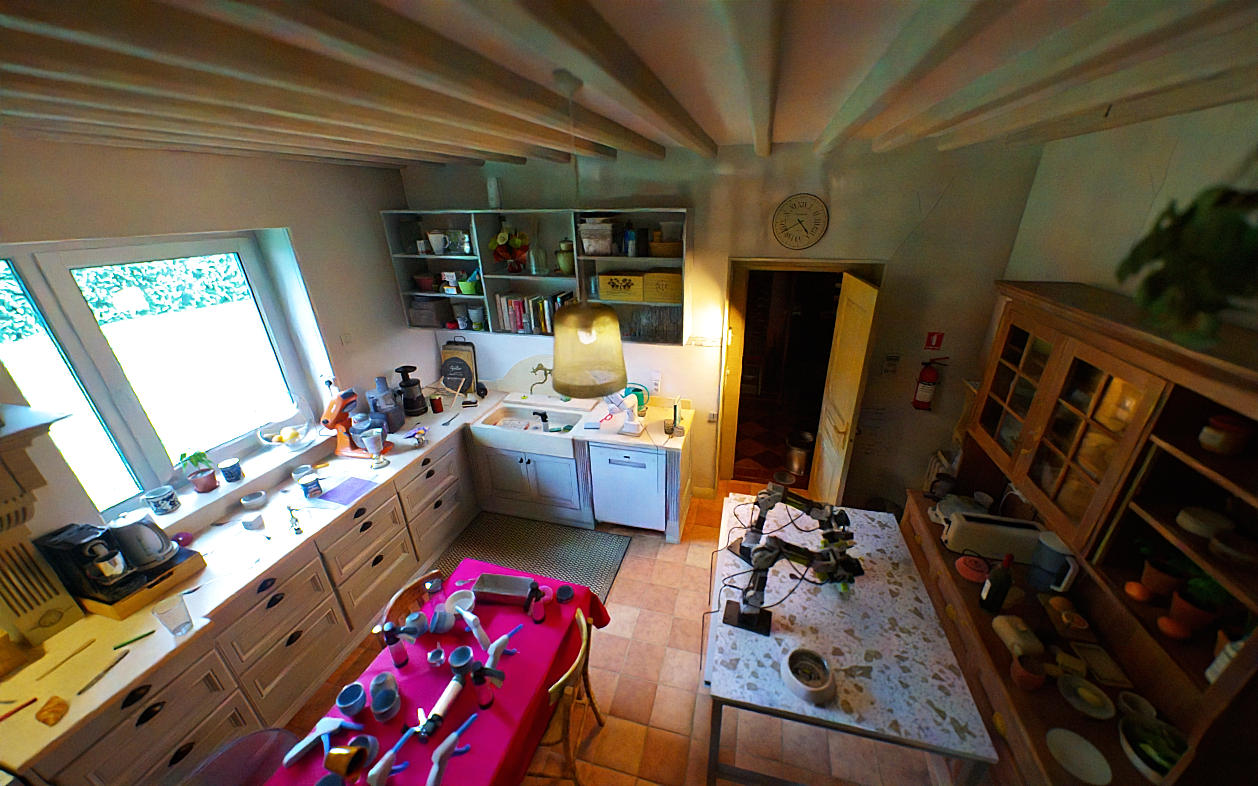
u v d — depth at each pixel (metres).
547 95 1.352
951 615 1.975
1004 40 0.985
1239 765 1.091
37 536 1.826
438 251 3.309
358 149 2.256
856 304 2.963
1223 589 1.216
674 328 3.403
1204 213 0.611
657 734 2.217
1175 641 1.220
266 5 0.611
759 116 1.411
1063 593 1.916
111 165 1.938
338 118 1.436
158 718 1.729
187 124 1.581
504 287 3.519
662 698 2.377
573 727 2.251
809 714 1.603
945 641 1.860
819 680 1.711
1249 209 0.577
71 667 1.659
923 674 1.732
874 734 1.557
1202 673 1.138
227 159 2.349
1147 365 1.320
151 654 1.704
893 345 3.056
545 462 3.473
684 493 3.617
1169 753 1.321
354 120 1.489
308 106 1.328
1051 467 1.951
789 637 1.885
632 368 3.631
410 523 3.014
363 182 3.149
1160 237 0.656
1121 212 1.870
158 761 1.736
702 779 2.043
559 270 3.150
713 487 3.898
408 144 2.135
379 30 0.770
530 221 3.122
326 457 3.013
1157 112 1.513
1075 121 1.920
